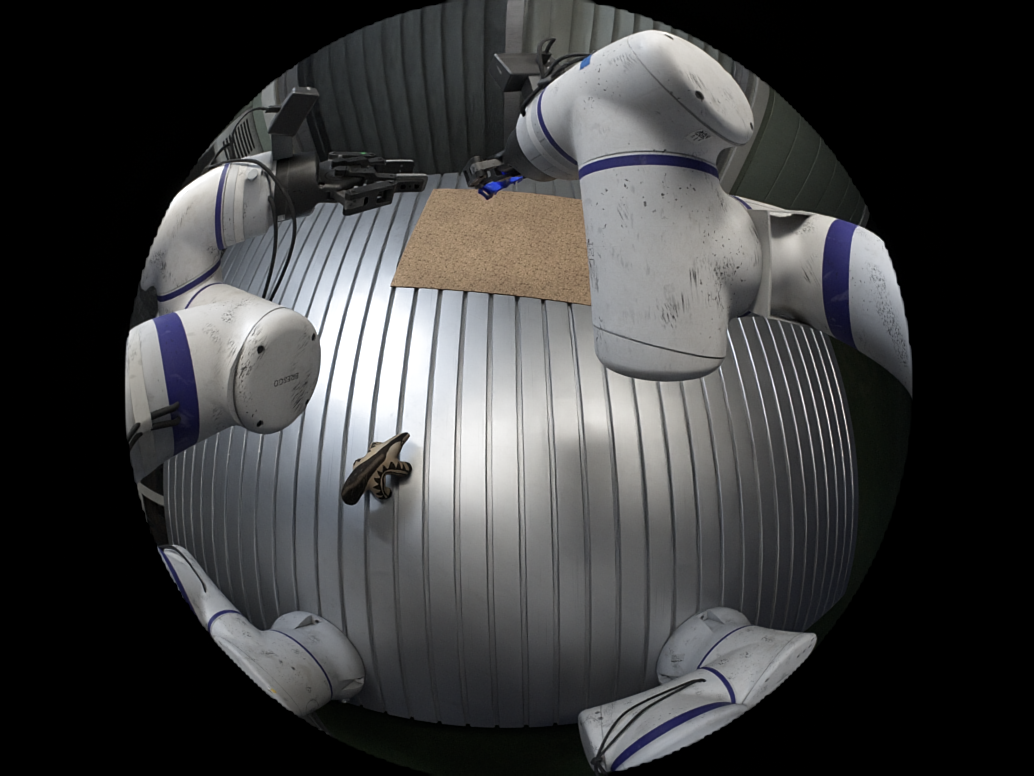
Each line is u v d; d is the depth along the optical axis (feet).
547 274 2.306
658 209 0.538
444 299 2.216
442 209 2.553
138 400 0.272
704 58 0.308
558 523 1.732
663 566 1.638
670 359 0.642
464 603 1.554
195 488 1.624
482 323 2.154
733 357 2.162
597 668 1.409
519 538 1.700
